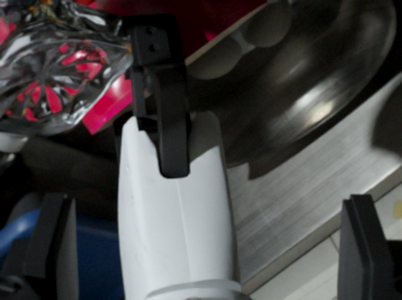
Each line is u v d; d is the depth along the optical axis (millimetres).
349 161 904
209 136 520
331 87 891
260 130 906
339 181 906
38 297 228
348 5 850
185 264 483
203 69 831
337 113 919
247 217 951
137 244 495
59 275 245
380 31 835
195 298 483
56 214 259
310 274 939
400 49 896
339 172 907
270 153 904
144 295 485
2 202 852
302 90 903
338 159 910
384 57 852
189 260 484
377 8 816
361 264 241
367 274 240
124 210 522
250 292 964
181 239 488
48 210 261
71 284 268
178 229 490
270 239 934
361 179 894
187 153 519
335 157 912
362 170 895
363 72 870
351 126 909
